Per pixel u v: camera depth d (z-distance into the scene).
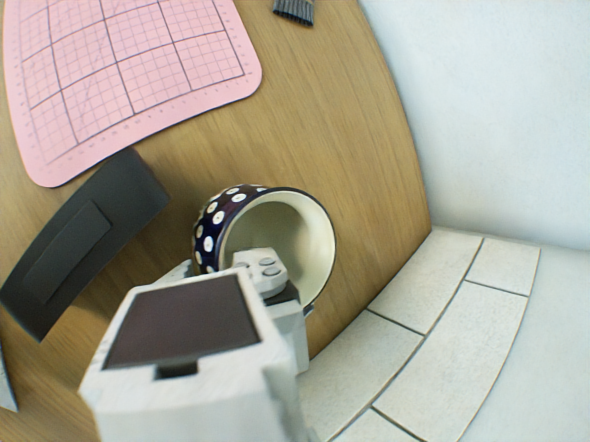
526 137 0.212
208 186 0.202
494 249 0.288
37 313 0.084
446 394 0.171
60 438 0.122
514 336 0.175
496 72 0.201
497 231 0.314
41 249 0.086
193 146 0.191
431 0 0.202
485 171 0.289
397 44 0.285
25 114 0.106
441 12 0.205
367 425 0.181
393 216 0.335
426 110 0.317
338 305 0.299
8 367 0.101
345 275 0.298
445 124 0.305
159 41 0.156
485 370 0.167
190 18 0.164
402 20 0.253
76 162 0.140
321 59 0.244
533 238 0.260
